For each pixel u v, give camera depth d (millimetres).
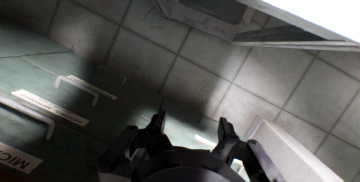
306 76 1114
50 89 551
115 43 1082
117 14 1049
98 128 494
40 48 800
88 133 458
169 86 1131
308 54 1087
